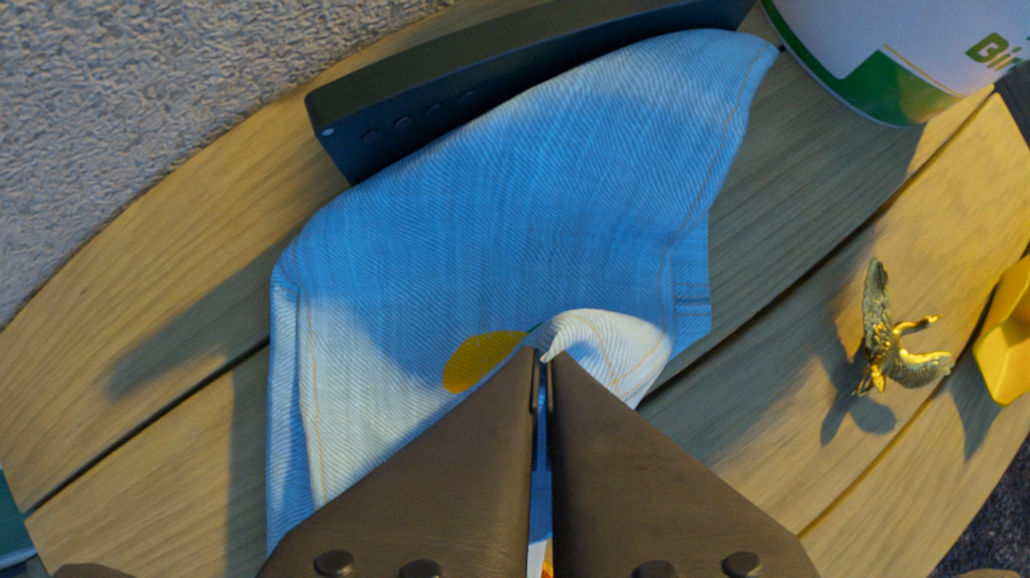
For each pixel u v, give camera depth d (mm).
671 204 175
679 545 51
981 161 257
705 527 54
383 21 253
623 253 218
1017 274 212
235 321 227
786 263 238
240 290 229
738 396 228
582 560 52
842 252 241
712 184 162
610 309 212
